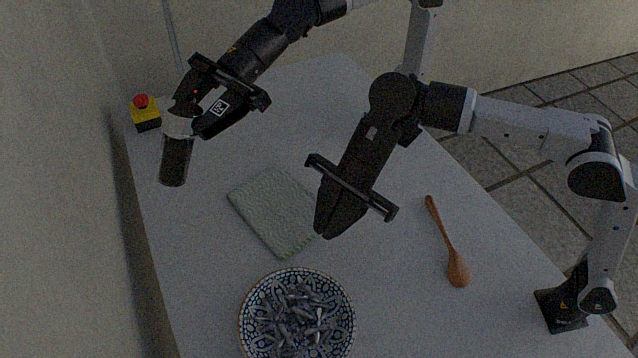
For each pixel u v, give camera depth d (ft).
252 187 2.557
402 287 2.150
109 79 3.768
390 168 2.791
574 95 7.976
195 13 3.884
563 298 1.887
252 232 2.354
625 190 1.176
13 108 1.236
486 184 5.913
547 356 1.881
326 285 2.062
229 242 2.295
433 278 2.197
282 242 2.283
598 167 1.163
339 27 4.887
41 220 1.230
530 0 6.167
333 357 1.799
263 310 1.997
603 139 1.223
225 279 2.127
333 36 4.955
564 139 1.216
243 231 2.355
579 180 1.234
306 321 1.946
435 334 1.966
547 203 5.703
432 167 2.822
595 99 7.918
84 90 2.493
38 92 1.549
